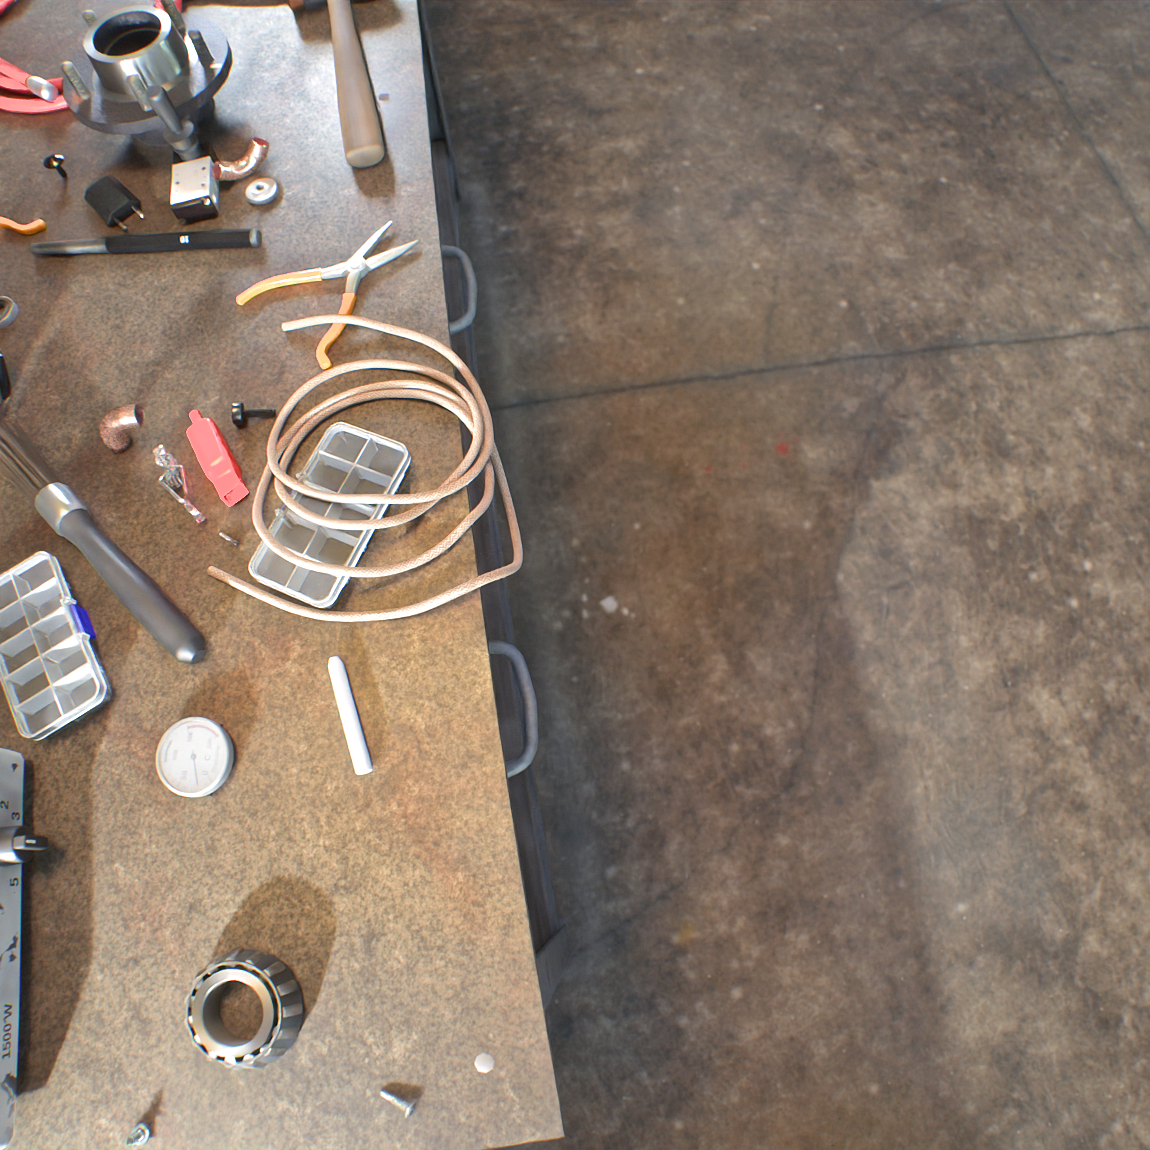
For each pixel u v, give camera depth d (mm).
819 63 2022
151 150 708
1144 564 1534
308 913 484
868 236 1807
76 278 655
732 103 1959
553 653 1470
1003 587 1516
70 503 550
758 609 1499
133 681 533
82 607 551
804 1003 1268
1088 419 1647
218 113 724
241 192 686
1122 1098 1207
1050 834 1358
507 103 1955
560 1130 443
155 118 646
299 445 595
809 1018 1260
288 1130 440
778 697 1444
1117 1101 1206
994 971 1281
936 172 1886
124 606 552
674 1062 1237
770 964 1290
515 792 1231
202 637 529
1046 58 2058
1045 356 1700
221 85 672
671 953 1297
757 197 1843
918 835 1361
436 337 628
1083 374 1686
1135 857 1342
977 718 1430
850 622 1492
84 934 475
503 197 1839
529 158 1884
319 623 549
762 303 1734
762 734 1422
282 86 736
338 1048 457
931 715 1433
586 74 1995
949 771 1398
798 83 1991
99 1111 440
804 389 1660
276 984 451
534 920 1167
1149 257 1810
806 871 1342
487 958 477
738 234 1802
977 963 1286
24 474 557
